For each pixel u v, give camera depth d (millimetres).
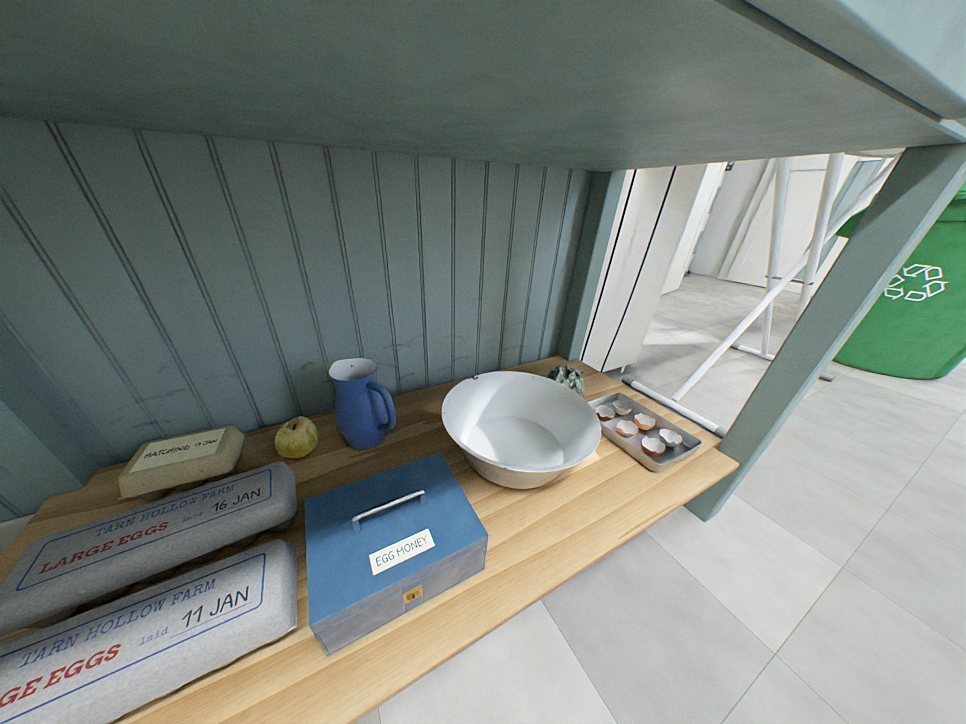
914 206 372
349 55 169
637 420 666
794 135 323
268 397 655
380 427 580
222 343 568
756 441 567
